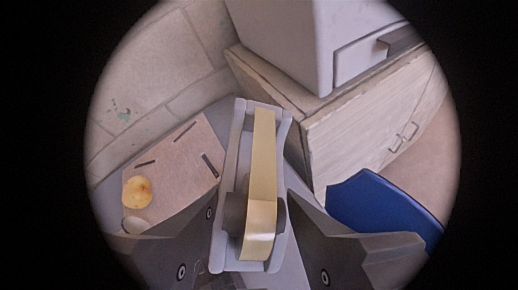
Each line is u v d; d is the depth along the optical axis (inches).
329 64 8.42
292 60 10.23
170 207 14.67
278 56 11.60
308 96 11.05
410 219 8.94
